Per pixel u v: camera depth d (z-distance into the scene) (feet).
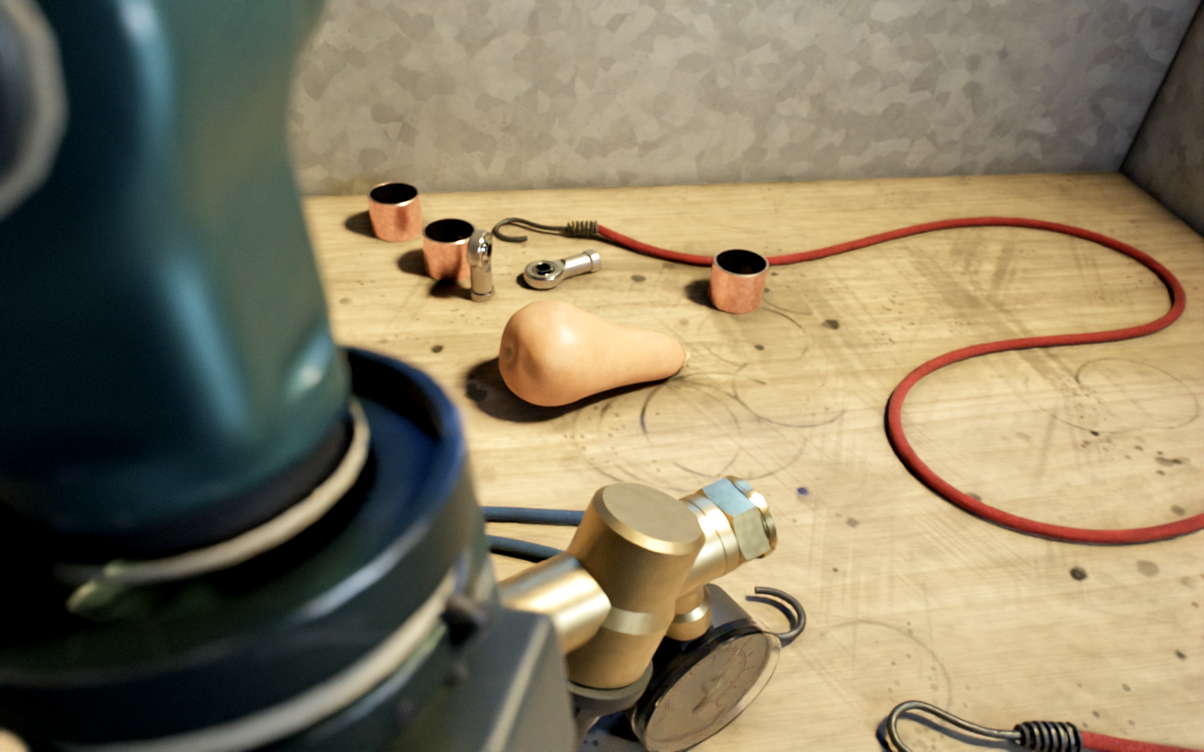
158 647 0.307
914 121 2.642
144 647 0.328
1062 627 1.518
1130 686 1.437
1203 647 1.500
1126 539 1.651
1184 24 2.557
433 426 0.437
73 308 0.277
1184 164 2.624
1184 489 1.782
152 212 0.261
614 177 2.622
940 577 1.588
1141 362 2.096
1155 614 1.547
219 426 0.309
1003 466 1.810
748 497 1.098
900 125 2.644
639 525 0.996
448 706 0.419
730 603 1.289
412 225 2.343
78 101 0.237
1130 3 2.490
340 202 2.500
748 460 1.791
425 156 2.491
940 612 1.531
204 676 0.307
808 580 1.570
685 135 2.564
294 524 0.353
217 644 0.306
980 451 1.841
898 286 2.297
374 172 2.501
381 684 0.375
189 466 0.314
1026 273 2.372
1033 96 2.644
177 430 0.305
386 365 0.480
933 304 2.242
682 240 2.424
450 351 2.015
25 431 0.307
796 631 1.456
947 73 2.553
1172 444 1.882
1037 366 2.067
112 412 0.301
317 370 0.355
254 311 0.317
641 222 2.488
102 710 0.306
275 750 0.352
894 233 2.457
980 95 2.616
